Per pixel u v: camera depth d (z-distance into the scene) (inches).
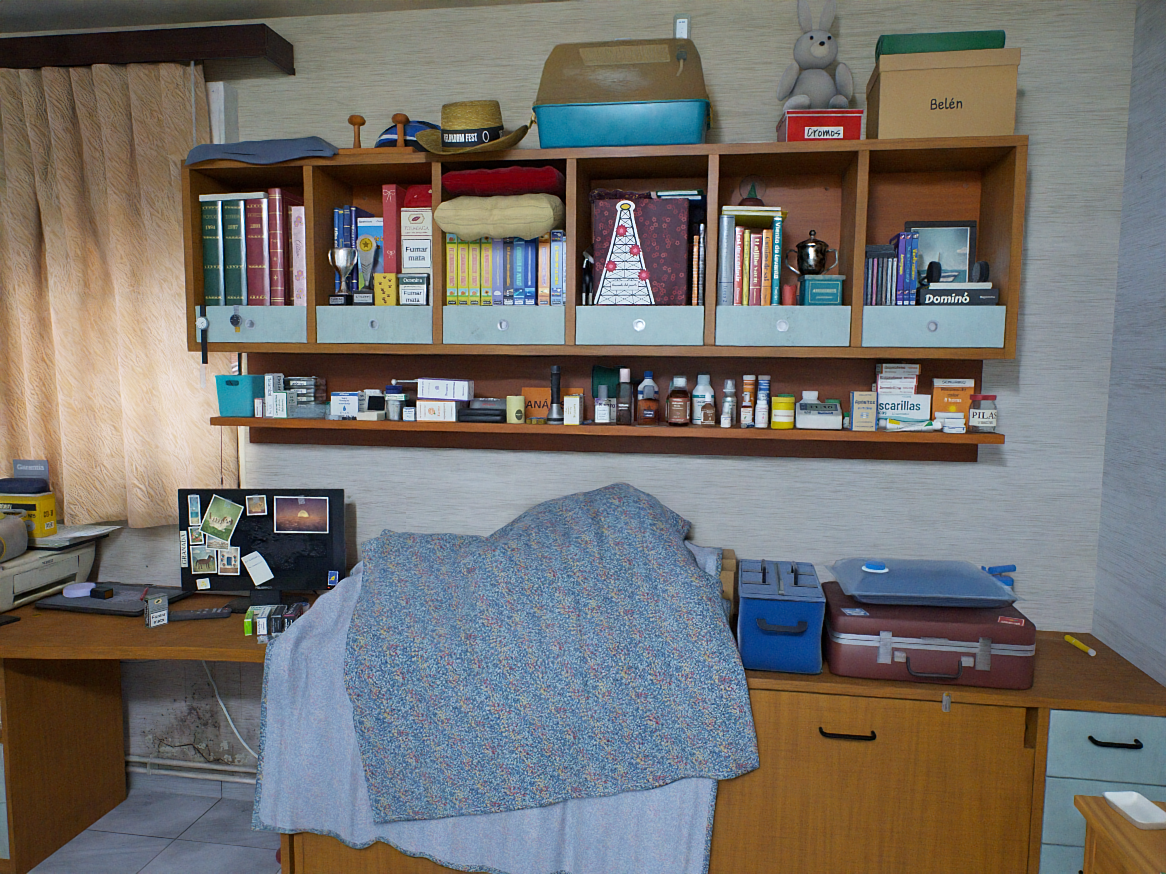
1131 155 86.36
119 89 97.44
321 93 100.34
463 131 84.19
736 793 79.44
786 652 79.02
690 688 77.88
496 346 89.14
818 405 89.54
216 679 110.10
